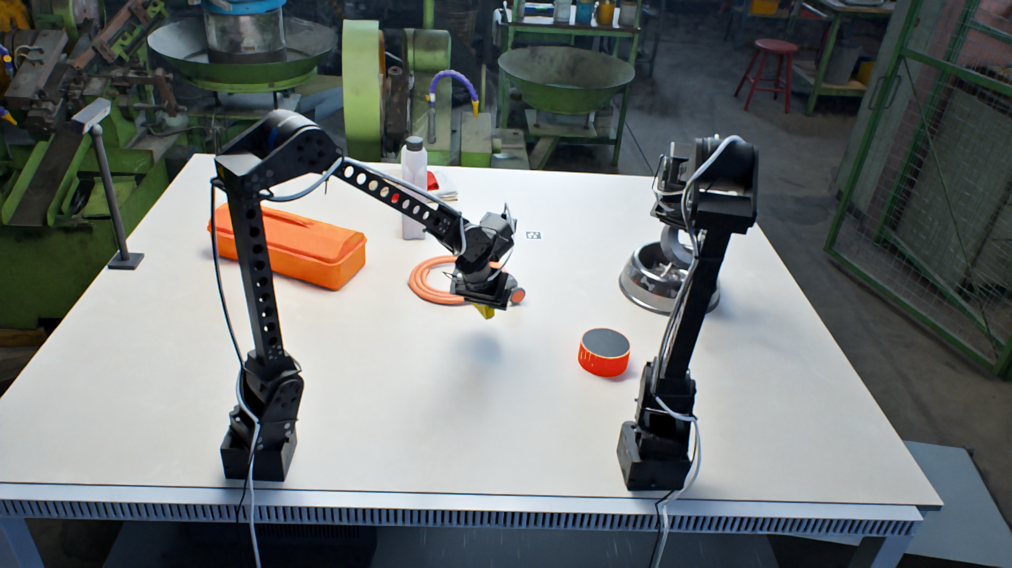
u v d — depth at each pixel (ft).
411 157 5.691
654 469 3.920
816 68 18.239
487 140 9.449
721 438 4.380
